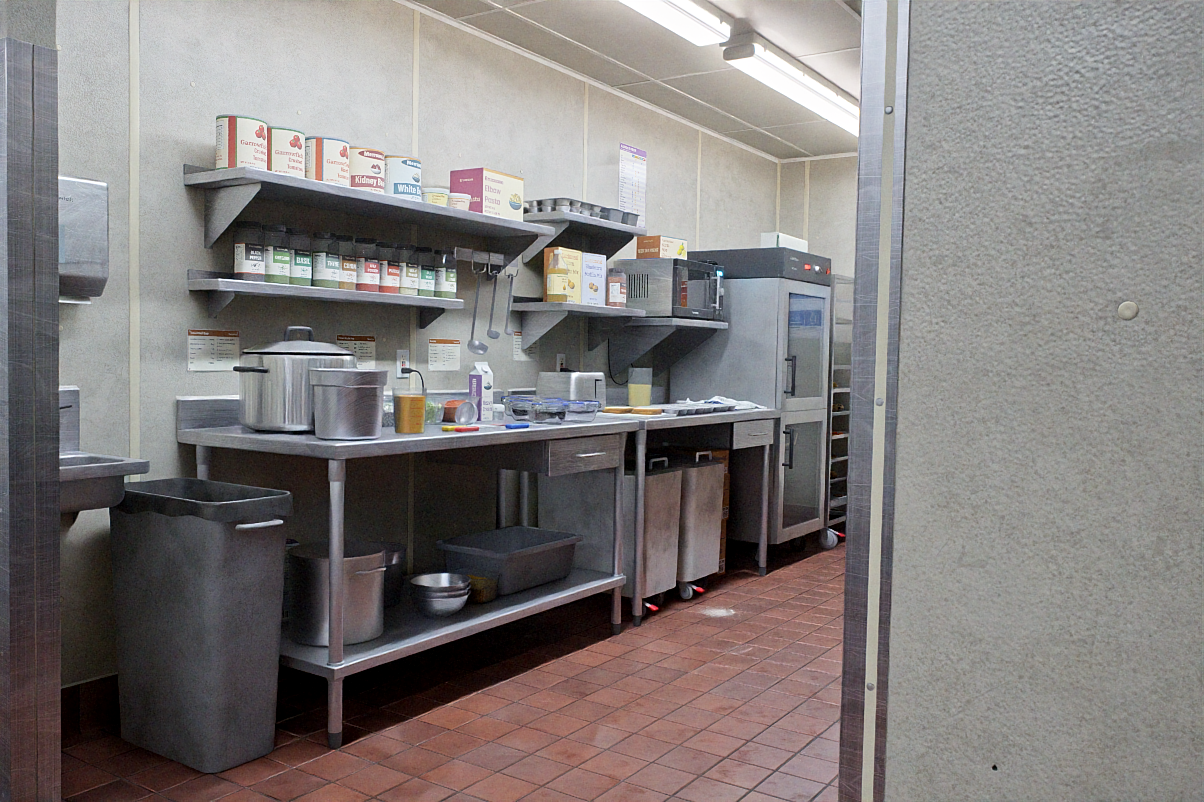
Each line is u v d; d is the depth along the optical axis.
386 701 3.366
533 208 4.646
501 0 4.020
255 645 2.825
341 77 3.778
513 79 4.623
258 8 3.461
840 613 4.666
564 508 4.662
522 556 3.862
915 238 1.029
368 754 2.919
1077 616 0.953
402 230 4.075
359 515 3.944
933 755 1.032
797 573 5.533
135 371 3.137
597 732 3.126
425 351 4.214
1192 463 0.897
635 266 5.241
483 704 3.356
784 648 4.079
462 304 4.143
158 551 2.826
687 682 3.627
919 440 1.032
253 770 2.791
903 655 1.047
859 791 1.075
